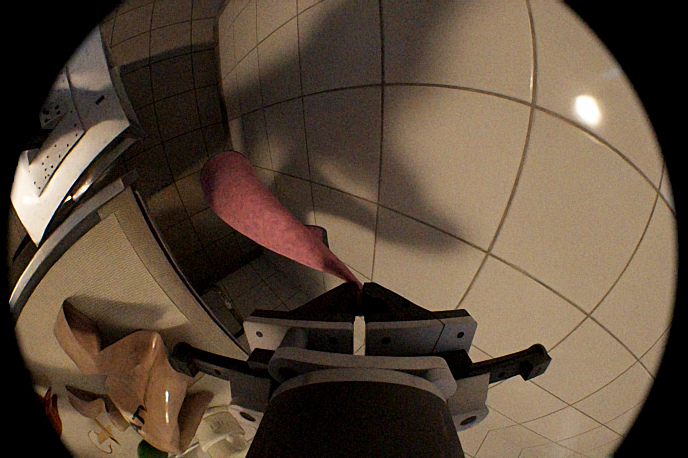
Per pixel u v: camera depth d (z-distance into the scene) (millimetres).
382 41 165
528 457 225
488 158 173
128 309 121
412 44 146
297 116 363
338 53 215
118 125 186
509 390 275
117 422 79
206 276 1005
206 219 878
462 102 158
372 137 275
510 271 212
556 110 81
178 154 625
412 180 268
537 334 200
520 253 191
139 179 528
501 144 153
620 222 60
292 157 454
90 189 335
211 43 415
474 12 67
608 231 79
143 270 128
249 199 170
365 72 213
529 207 160
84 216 63
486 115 147
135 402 108
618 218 62
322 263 139
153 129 476
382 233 368
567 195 115
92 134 134
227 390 286
